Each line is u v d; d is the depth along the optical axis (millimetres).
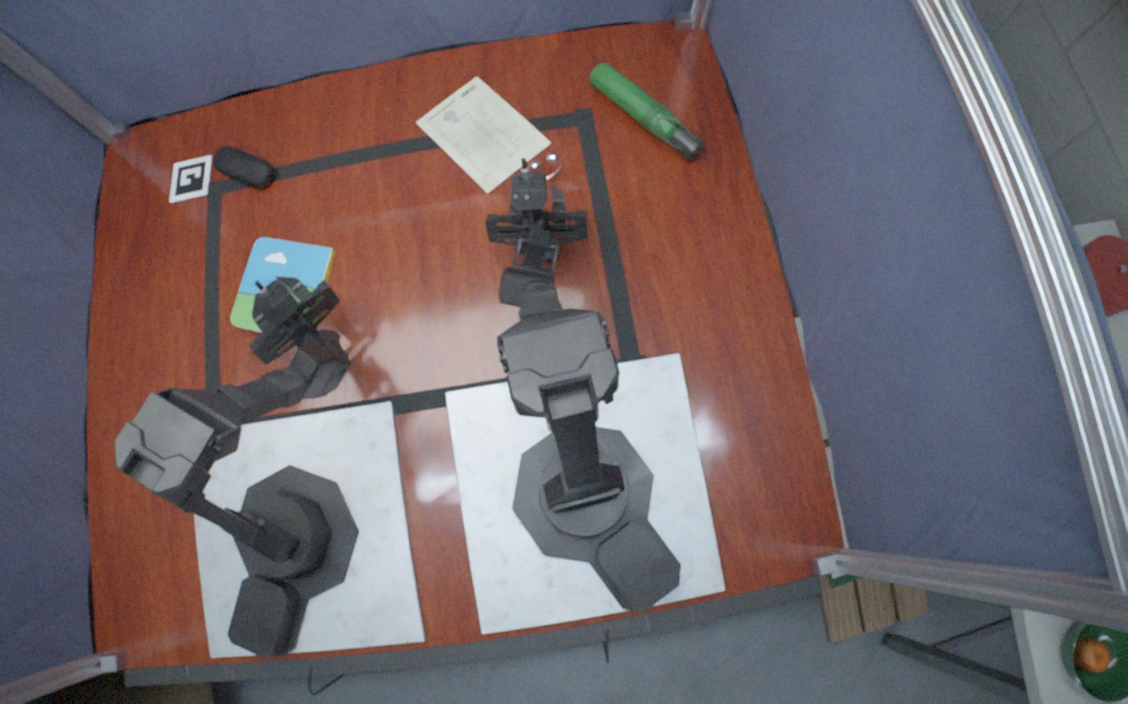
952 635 1680
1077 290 402
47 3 814
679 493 944
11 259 842
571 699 1646
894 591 1307
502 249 1051
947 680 1646
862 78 684
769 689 1651
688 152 1060
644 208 1071
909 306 674
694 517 935
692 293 1035
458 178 1083
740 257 1051
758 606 917
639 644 1686
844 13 677
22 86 897
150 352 1003
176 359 1001
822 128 817
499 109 1118
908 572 696
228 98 1734
